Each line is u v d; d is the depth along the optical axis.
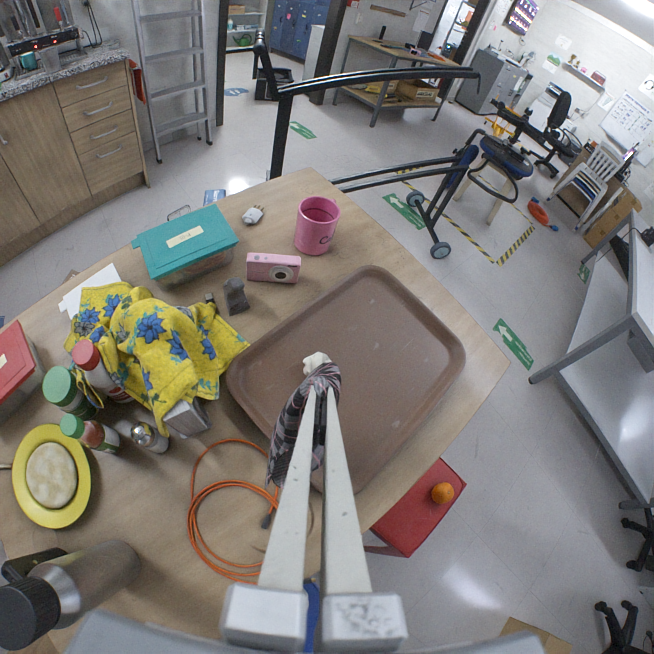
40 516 0.279
